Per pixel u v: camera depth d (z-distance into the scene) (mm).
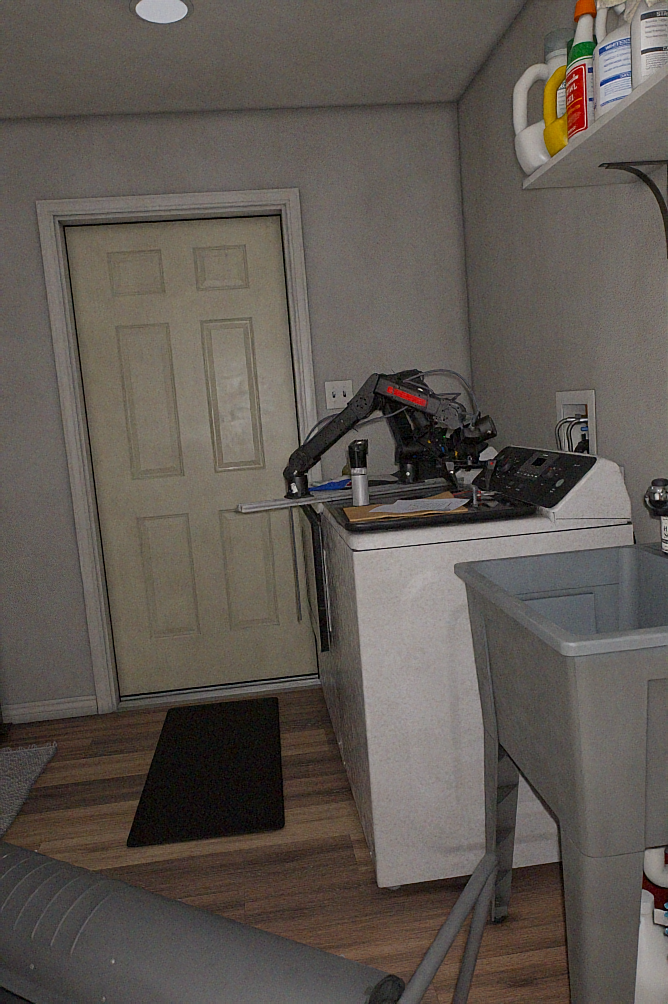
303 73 2735
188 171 3032
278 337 3243
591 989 1235
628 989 1234
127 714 3206
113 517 3252
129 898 1195
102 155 2987
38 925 1189
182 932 1105
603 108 1421
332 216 3117
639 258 1844
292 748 2762
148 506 3264
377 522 1811
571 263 2212
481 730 1860
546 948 1677
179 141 3014
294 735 2870
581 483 1818
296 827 2240
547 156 1701
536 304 2494
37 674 3198
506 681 1511
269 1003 978
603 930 1219
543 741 1343
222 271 3185
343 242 3134
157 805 2405
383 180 3124
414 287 3190
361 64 2700
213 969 1038
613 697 1160
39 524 3126
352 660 1982
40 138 2954
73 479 3105
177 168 3025
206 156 3033
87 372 3169
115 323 3159
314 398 3178
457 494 2039
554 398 2421
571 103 1539
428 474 2744
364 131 3092
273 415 3280
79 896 1210
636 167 1706
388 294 3181
